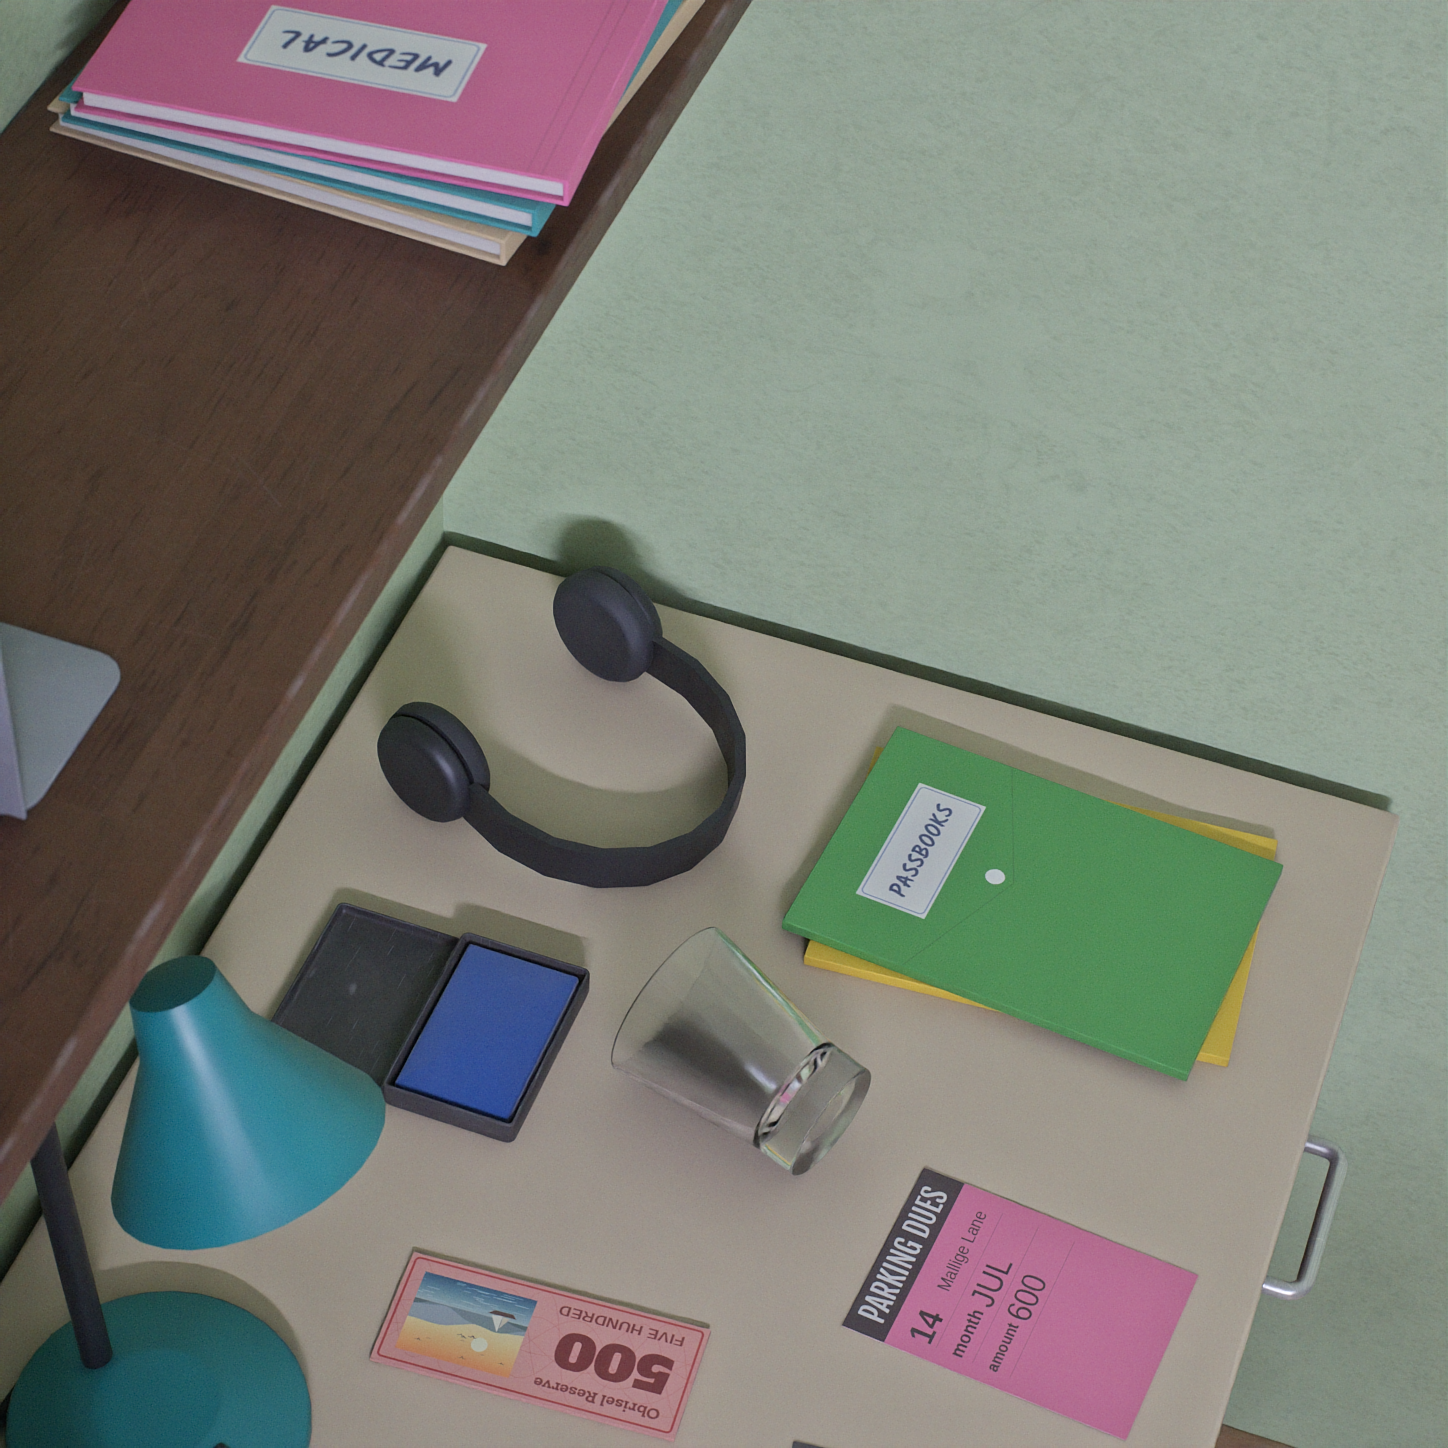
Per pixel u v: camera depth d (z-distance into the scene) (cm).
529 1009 173.7
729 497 192.0
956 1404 159.8
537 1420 158.3
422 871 181.8
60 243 127.3
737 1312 163.0
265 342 123.7
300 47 130.5
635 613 187.6
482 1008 173.7
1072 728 191.1
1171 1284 165.0
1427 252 164.1
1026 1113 172.1
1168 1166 170.1
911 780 185.9
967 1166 169.6
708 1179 168.4
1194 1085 173.7
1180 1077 172.9
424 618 195.2
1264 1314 226.3
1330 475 175.7
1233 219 166.9
